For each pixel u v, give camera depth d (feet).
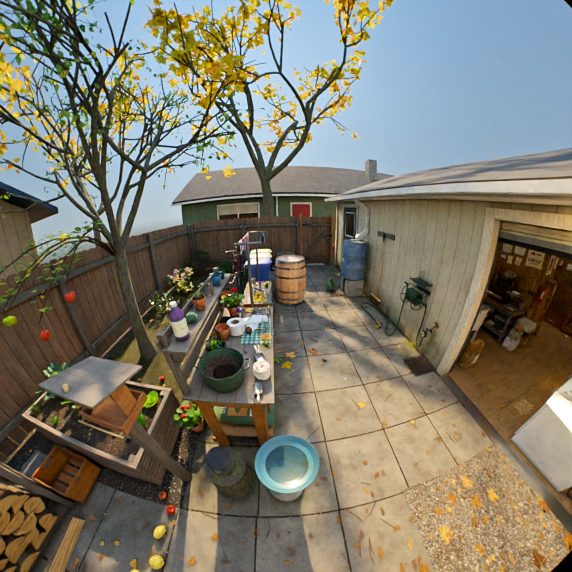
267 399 3.406
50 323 4.628
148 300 11.929
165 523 2.069
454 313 5.627
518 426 2.717
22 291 3.528
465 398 4.541
